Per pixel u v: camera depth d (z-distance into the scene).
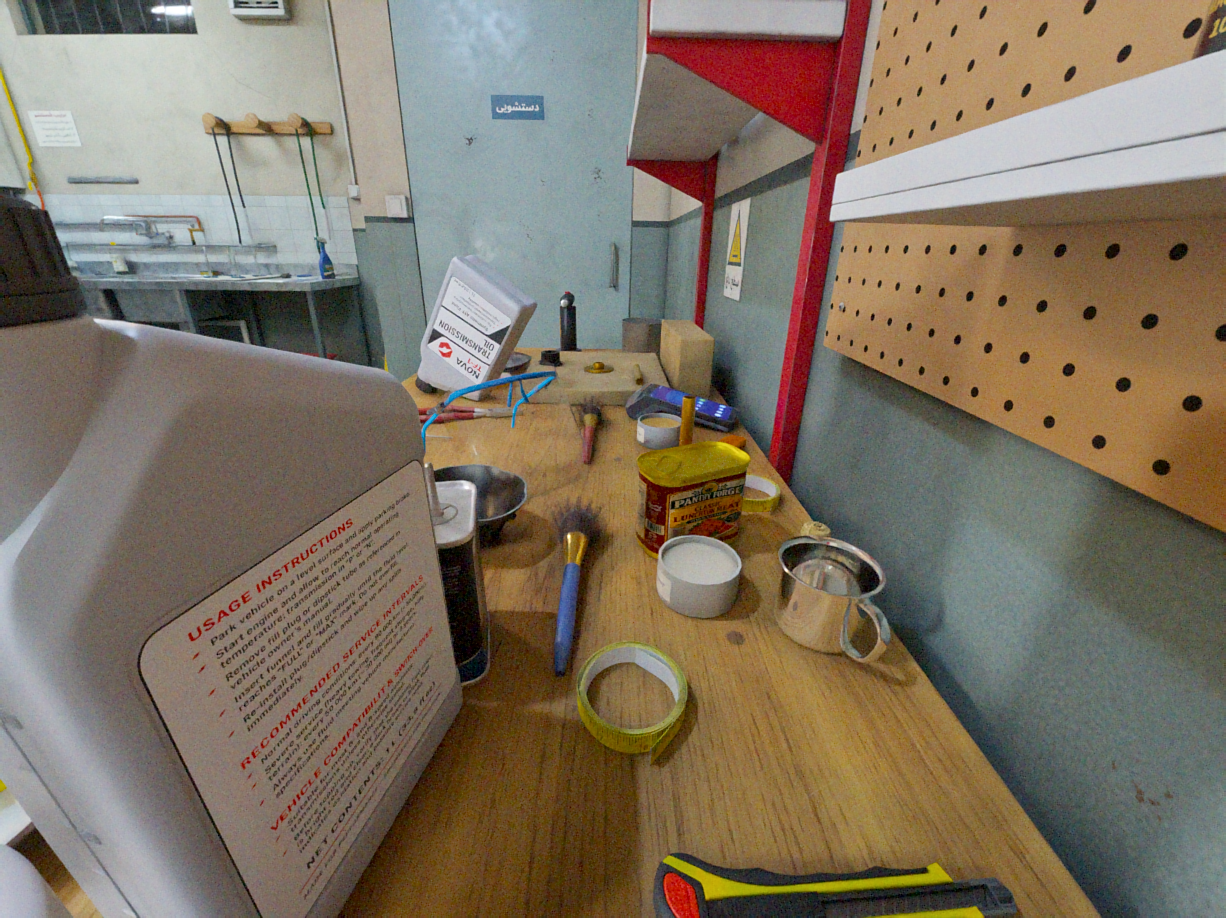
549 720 0.275
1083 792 0.224
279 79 3.065
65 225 3.357
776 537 0.456
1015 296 0.244
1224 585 0.174
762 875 0.196
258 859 0.149
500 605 0.363
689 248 1.422
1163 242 0.177
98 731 0.106
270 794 0.152
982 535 0.291
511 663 0.312
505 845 0.216
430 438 0.674
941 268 0.300
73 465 0.101
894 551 0.382
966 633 0.302
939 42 0.302
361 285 3.551
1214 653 0.176
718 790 0.240
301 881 0.168
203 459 0.121
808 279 0.512
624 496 0.526
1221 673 0.174
